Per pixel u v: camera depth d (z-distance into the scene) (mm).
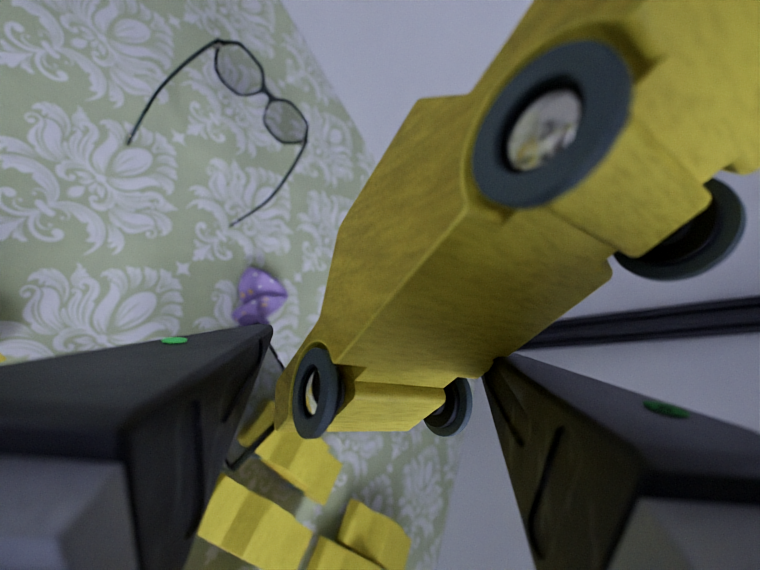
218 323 337
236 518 293
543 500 60
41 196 254
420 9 440
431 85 493
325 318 79
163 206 318
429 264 55
